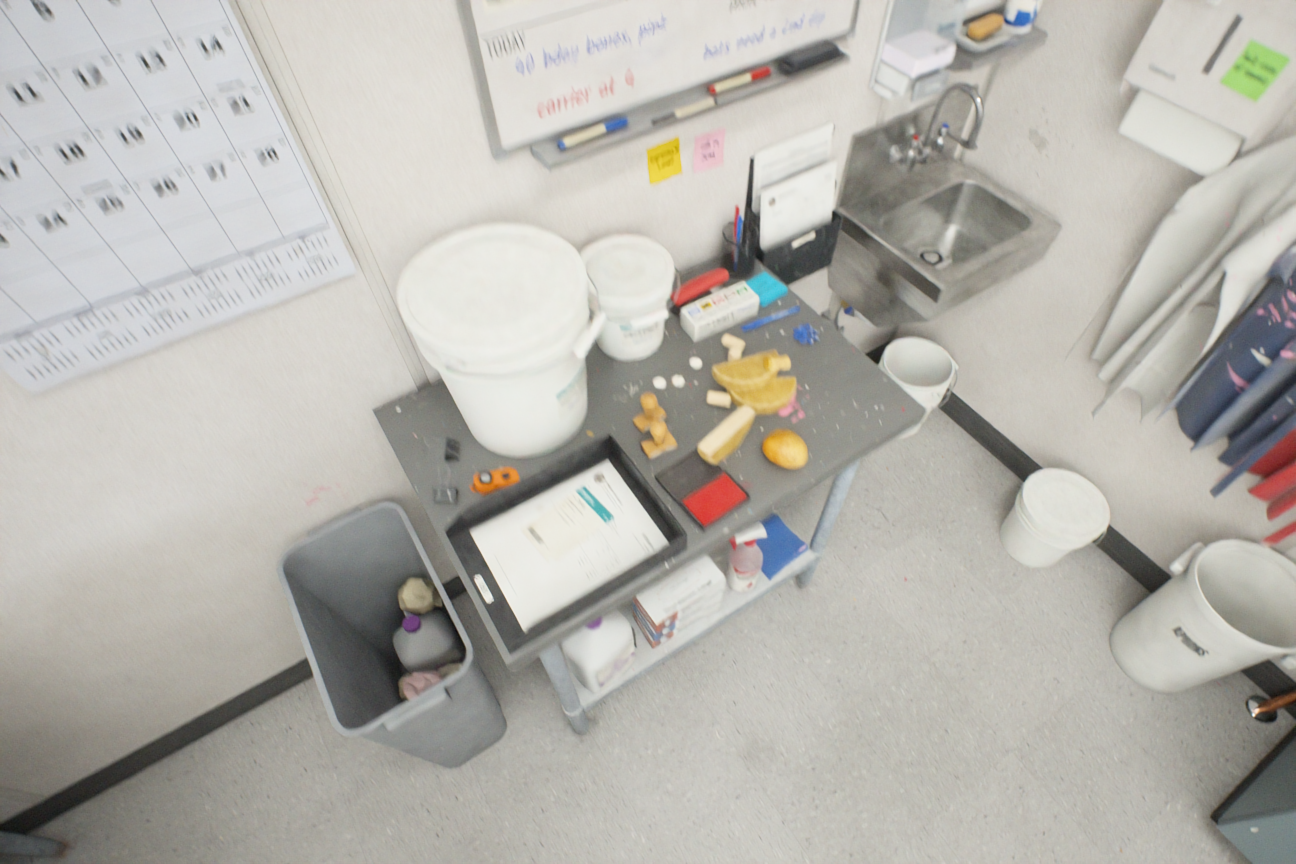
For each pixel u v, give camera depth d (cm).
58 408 103.9
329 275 111.3
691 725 185.0
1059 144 168.3
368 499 156.2
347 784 177.4
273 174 96.3
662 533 118.5
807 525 220.3
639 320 127.7
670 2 111.5
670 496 123.3
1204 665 168.4
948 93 157.7
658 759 180.1
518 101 108.9
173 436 117.8
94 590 131.3
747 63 128.5
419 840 169.8
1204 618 160.0
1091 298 179.6
